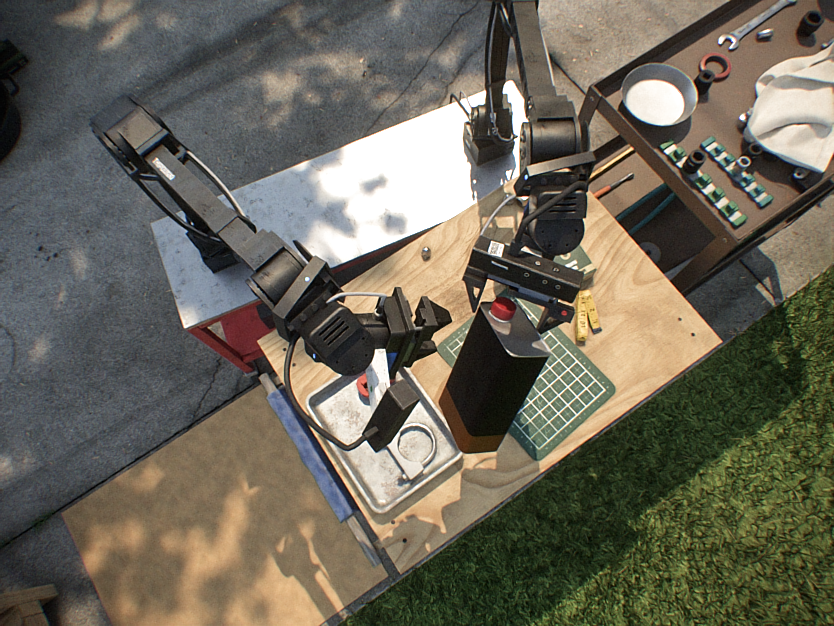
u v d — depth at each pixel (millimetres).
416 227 1418
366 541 1176
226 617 1698
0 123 2252
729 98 1226
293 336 682
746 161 1140
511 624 1626
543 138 697
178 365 1936
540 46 811
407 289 1256
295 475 1810
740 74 1242
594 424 1156
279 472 1815
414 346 720
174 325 1978
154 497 1808
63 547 1780
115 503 1808
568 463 1781
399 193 1447
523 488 1775
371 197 1447
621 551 1676
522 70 804
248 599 1710
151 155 832
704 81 1196
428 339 711
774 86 1183
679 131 1207
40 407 1914
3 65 2274
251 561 1741
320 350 623
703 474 1754
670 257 1477
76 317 2002
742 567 1655
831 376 1840
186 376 1924
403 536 1109
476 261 667
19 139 2231
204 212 751
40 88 2298
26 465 1859
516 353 737
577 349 1199
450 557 1715
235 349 1714
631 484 1732
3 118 2258
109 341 1971
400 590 1683
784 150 1133
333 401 1187
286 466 1819
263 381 1282
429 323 690
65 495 1826
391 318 707
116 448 1863
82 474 1843
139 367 1940
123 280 2036
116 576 1744
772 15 1284
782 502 1713
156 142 832
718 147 1169
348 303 1253
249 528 1769
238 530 1769
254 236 696
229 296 1385
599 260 1257
